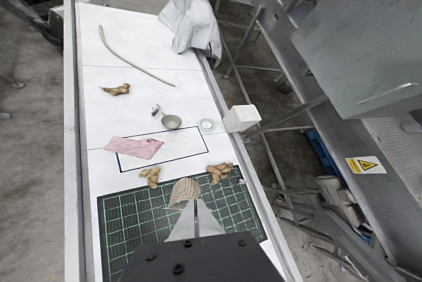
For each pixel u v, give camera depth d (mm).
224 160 697
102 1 1167
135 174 563
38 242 867
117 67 740
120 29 855
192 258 88
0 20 1375
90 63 706
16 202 910
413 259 584
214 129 755
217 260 86
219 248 96
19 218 885
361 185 713
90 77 675
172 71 836
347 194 736
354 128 705
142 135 631
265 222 632
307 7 1067
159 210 534
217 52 949
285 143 1778
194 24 780
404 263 611
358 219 736
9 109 1102
